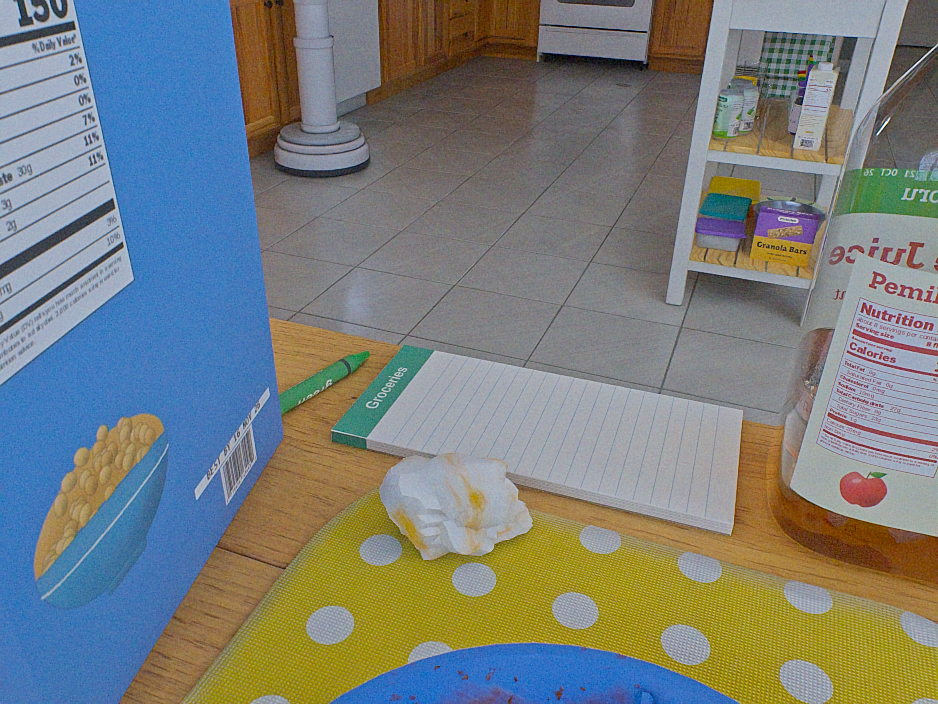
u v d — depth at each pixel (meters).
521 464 0.399
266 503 0.382
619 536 0.362
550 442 0.415
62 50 0.222
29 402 0.223
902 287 0.285
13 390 0.216
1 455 0.214
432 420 0.431
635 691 0.269
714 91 1.940
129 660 0.291
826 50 2.384
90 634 0.264
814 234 2.053
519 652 0.275
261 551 0.354
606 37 5.232
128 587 0.285
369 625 0.316
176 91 0.285
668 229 2.767
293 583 0.334
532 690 0.275
